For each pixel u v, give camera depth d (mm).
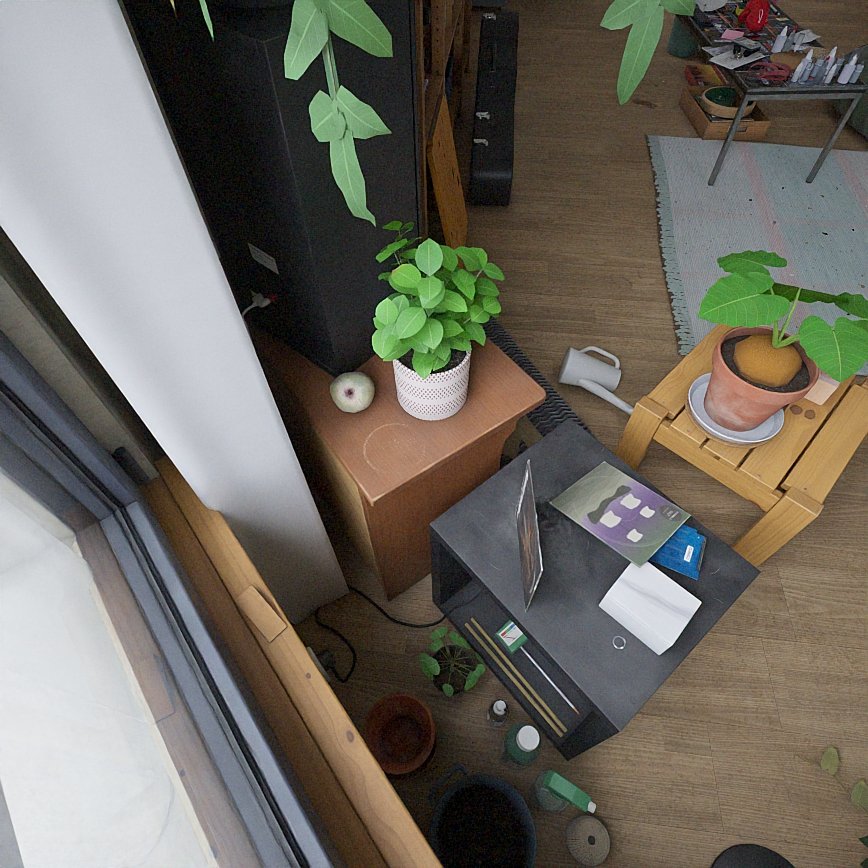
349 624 1314
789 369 1051
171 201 477
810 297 1096
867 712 1192
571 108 2876
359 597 1352
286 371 1026
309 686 658
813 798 1102
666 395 1266
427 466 901
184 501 808
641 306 1967
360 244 853
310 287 860
